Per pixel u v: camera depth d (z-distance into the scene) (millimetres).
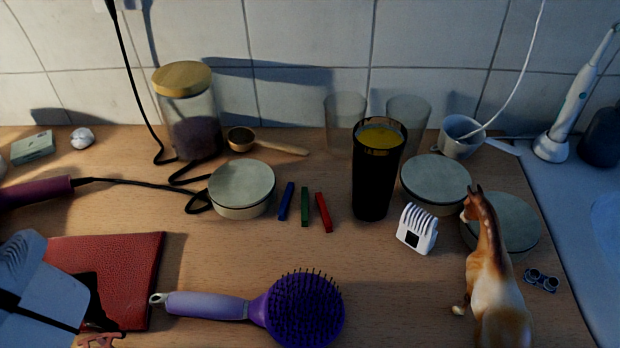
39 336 315
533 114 675
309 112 709
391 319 459
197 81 575
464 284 488
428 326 451
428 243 499
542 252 514
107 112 743
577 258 503
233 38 615
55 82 697
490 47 592
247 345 444
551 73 612
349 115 708
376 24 582
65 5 585
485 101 665
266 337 450
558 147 621
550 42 573
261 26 597
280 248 537
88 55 652
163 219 583
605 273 484
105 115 749
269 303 443
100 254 529
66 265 518
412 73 637
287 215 579
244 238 552
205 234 560
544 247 520
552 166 632
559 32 560
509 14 550
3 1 588
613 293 464
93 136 716
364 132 496
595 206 597
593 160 622
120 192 627
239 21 594
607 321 440
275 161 666
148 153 693
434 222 473
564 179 609
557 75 613
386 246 533
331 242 541
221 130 734
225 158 676
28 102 735
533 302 463
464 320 454
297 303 452
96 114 749
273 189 580
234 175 597
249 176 594
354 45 609
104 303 475
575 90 557
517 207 530
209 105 714
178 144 644
